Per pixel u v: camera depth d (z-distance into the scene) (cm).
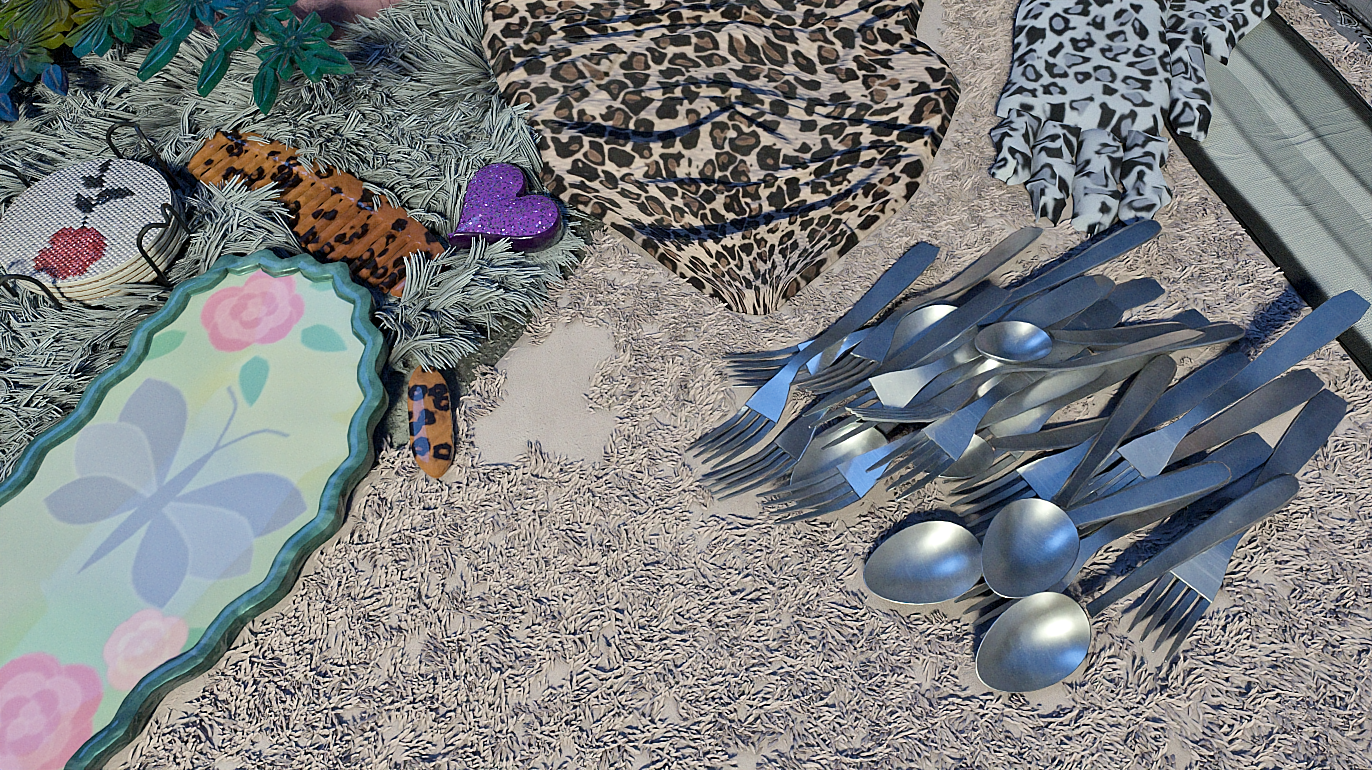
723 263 53.1
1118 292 52.5
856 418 46.1
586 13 63.3
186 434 46.7
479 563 44.7
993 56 63.4
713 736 40.3
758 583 43.6
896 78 60.8
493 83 61.8
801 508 44.0
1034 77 59.6
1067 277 51.0
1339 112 59.6
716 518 45.5
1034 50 60.8
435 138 56.7
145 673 41.0
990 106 60.7
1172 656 41.9
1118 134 58.1
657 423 48.5
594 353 51.1
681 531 45.4
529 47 61.9
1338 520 44.9
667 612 43.3
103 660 41.3
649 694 41.3
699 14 62.8
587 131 57.5
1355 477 46.2
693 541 44.9
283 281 51.3
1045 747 39.7
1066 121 58.7
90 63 60.4
